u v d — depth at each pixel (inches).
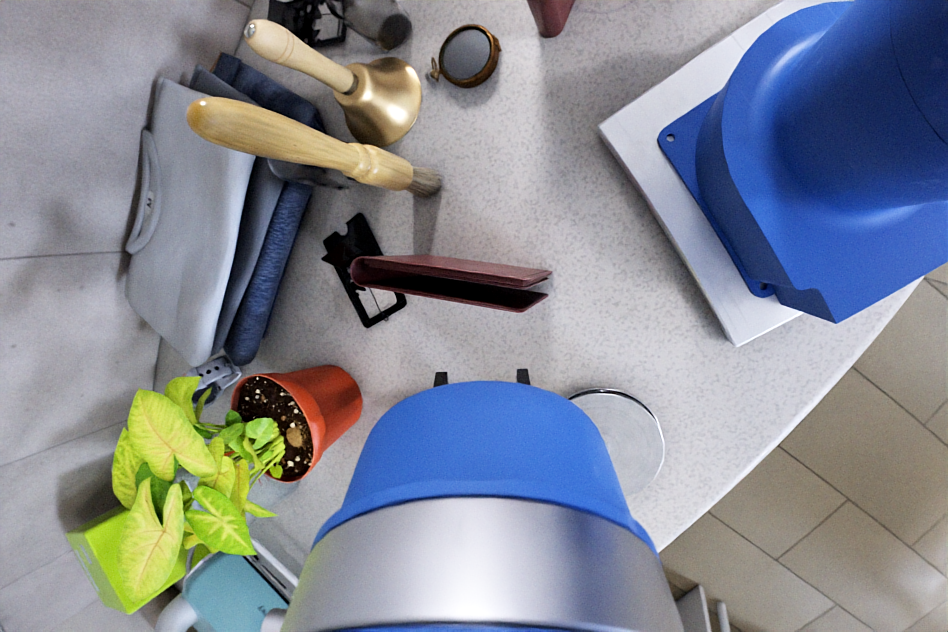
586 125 10.50
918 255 5.52
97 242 14.47
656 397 11.34
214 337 14.61
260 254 13.81
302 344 16.28
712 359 10.52
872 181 4.22
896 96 2.93
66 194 12.31
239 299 14.16
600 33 9.76
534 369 12.64
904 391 33.49
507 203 11.85
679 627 2.11
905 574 35.68
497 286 12.32
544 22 9.47
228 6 13.00
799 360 9.60
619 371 11.62
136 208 15.18
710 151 7.45
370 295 14.45
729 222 8.14
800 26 5.49
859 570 38.04
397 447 3.73
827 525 38.98
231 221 11.98
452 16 11.15
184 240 13.32
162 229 13.81
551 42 10.30
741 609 44.89
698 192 9.10
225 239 12.31
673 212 9.59
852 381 35.65
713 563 45.35
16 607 19.54
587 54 10.03
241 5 13.38
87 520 22.46
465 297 9.47
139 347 19.52
